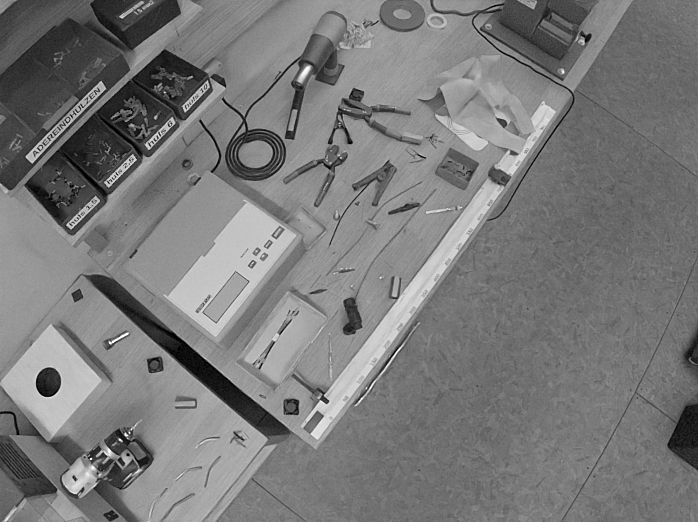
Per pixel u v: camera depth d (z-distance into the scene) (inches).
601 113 97.36
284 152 51.13
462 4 59.38
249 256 42.95
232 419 44.47
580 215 89.34
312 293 46.27
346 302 45.15
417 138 51.48
